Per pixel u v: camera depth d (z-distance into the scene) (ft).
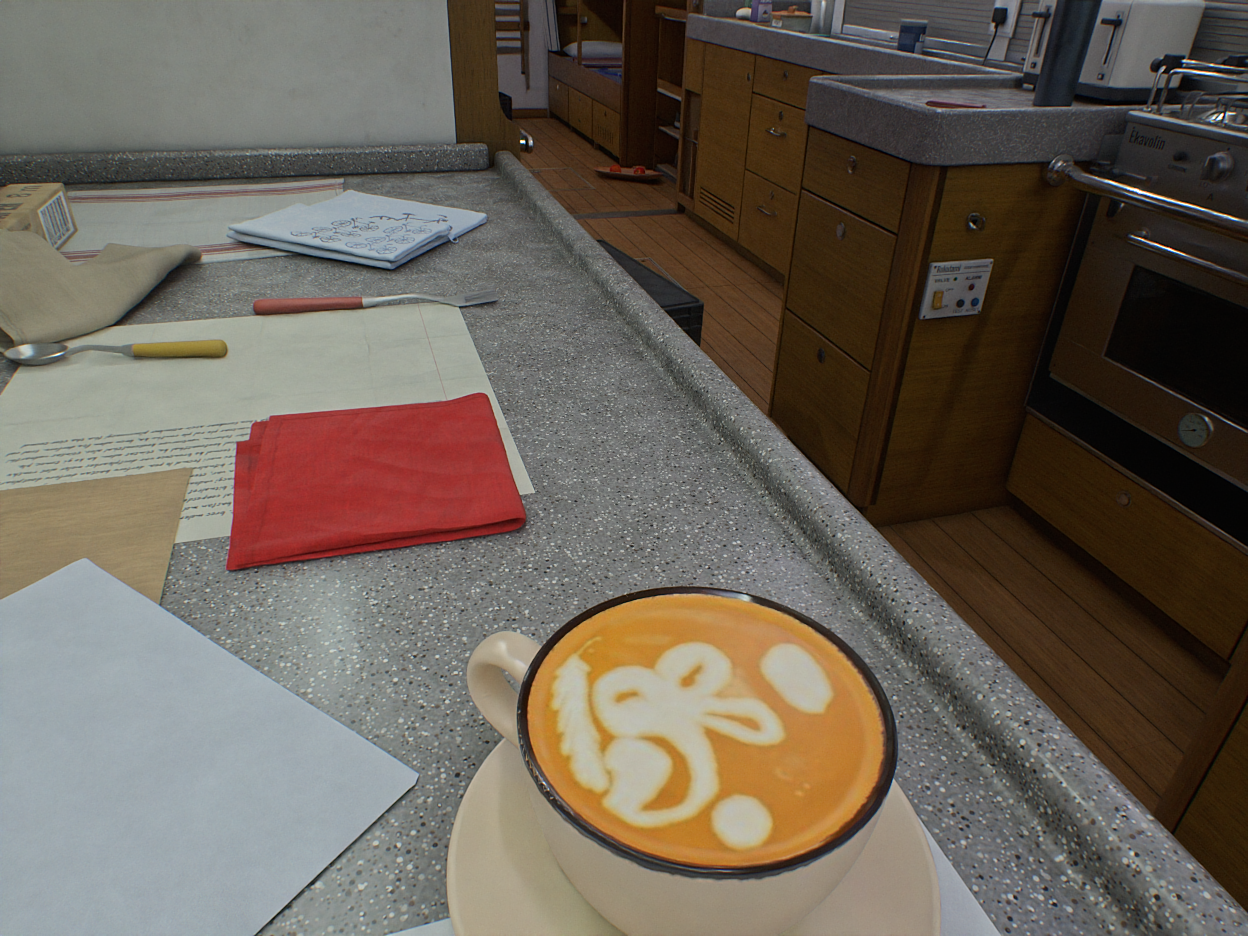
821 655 0.849
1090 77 6.301
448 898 0.814
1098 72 6.230
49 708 1.061
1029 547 6.654
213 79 3.337
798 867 0.643
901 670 1.177
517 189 3.382
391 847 0.921
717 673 0.823
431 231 2.705
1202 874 0.846
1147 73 6.118
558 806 0.678
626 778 0.713
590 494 1.536
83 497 1.467
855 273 6.237
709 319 10.638
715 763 0.730
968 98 6.392
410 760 1.021
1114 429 6.273
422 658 1.168
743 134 12.052
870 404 6.272
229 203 3.140
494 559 1.363
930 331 5.990
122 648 1.153
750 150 11.911
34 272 2.058
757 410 1.688
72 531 1.382
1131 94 6.172
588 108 19.478
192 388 1.845
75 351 1.927
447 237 2.809
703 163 13.502
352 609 1.250
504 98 21.335
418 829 0.941
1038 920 0.874
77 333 2.040
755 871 0.633
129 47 3.206
